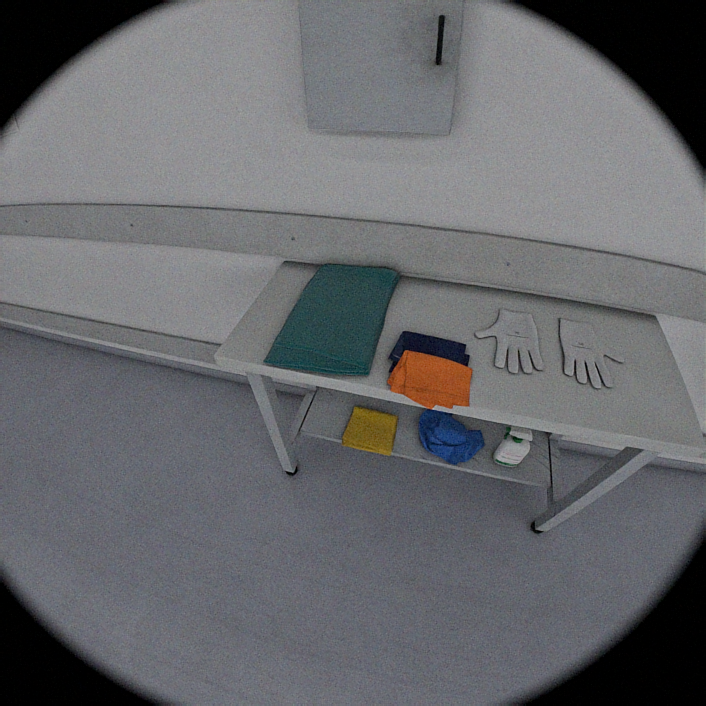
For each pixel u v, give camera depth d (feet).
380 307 3.037
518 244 2.835
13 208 4.124
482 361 2.642
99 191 3.657
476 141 2.407
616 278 2.775
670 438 2.101
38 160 3.506
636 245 2.578
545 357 2.647
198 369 5.982
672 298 2.723
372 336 2.796
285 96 2.511
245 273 4.023
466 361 2.608
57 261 4.833
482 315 3.004
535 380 2.498
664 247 2.505
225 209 3.400
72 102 2.880
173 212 3.552
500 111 2.213
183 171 3.227
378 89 2.117
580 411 2.297
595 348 2.672
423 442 4.265
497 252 2.944
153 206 3.576
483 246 2.941
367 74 2.064
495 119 2.261
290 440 4.444
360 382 2.543
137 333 5.562
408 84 2.049
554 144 2.260
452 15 1.686
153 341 5.604
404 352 2.582
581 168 2.316
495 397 2.410
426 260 3.196
